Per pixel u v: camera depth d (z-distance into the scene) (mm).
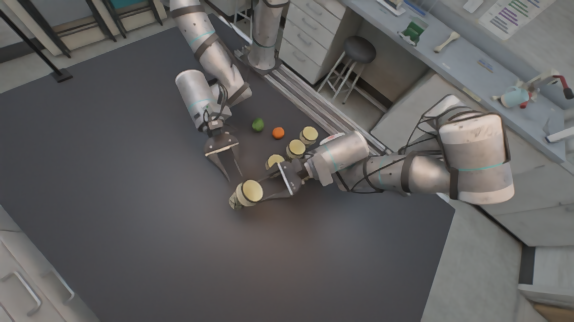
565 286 1564
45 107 792
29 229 628
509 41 1447
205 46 647
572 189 1432
